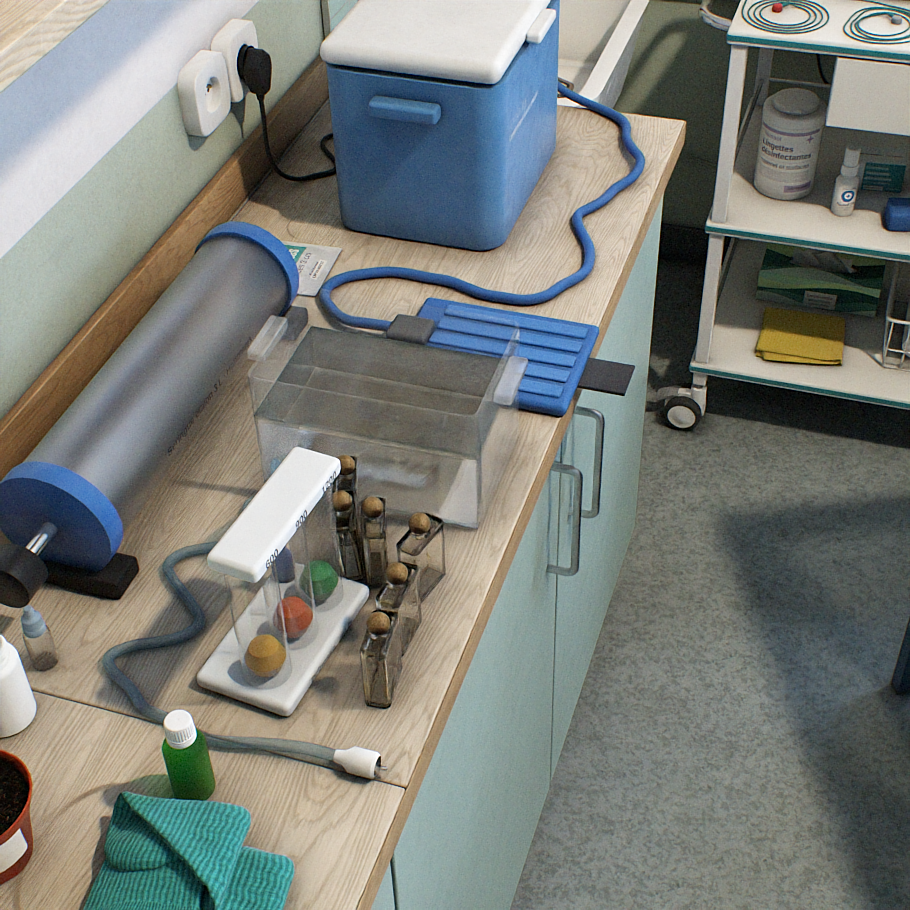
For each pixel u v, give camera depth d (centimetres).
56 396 140.8
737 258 289.7
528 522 145.4
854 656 230.5
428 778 123.6
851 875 200.6
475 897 157.6
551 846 205.2
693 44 284.4
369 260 163.8
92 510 118.8
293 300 158.1
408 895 124.9
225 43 160.7
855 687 225.7
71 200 139.1
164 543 129.6
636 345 196.7
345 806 107.7
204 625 121.9
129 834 103.2
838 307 274.1
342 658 118.7
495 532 129.6
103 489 120.9
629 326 186.8
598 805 210.2
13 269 131.9
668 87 292.1
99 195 144.0
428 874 131.3
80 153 139.1
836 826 206.7
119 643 120.6
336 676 117.3
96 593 124.7
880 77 217.3
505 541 128.7
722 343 268.3
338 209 172.4
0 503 122.0
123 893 99.5
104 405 126.0
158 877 99.6
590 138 183.9
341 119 158.5
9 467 135.1
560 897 199.0
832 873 200.9
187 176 161.4
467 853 148.0
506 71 153.1
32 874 104.1
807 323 270.4
